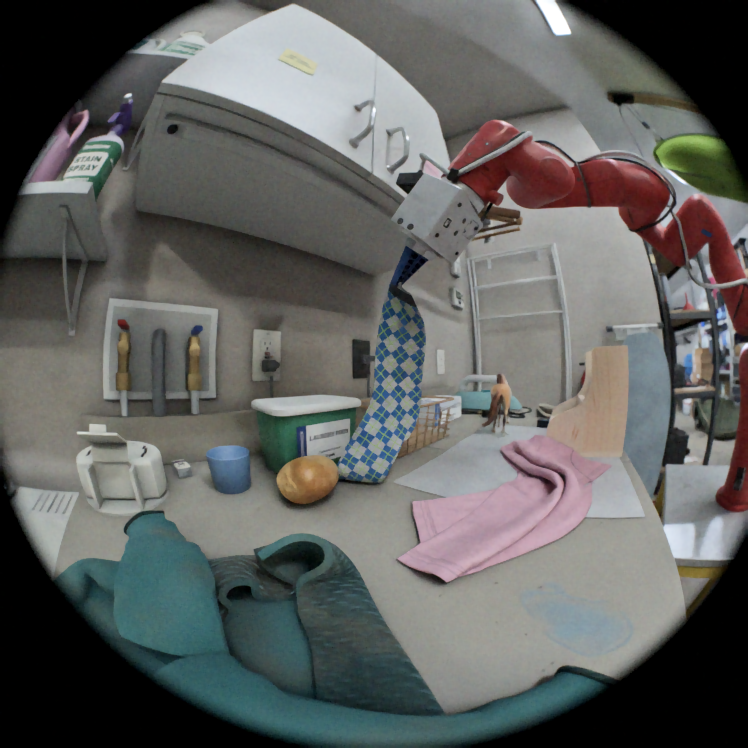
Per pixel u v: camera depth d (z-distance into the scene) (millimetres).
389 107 387
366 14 367
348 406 410
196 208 332
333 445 393
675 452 659
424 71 870
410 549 182
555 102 851
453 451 475
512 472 335
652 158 811
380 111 358
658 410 668
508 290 1351
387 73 400
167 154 177
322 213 438
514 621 80
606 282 962
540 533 171
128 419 252
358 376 731
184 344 368
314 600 102
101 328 237
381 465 328
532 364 1256
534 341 1252
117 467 153
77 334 193
